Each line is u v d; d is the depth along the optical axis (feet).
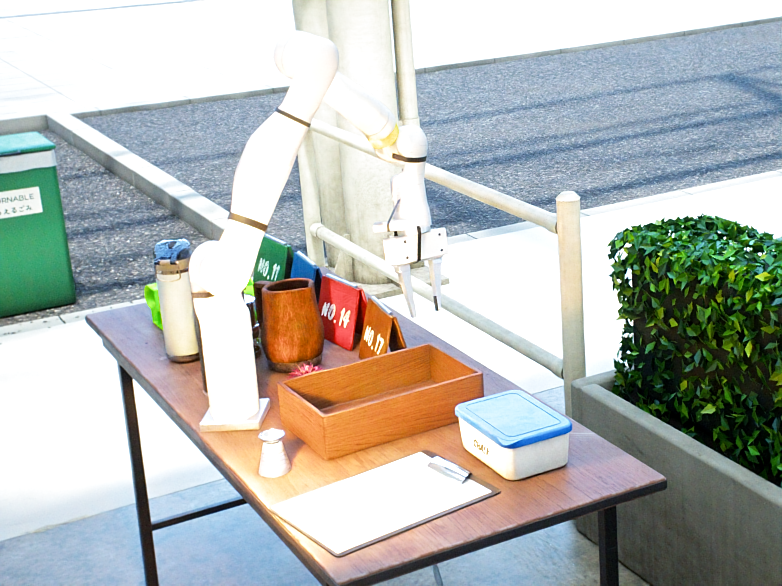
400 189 9.304
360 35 17.609
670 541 10.775
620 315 11.315
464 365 8.855
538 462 7.904
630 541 11.302
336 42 17.738
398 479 7.940
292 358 9.562
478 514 7.525
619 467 7.983
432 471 8.015
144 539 11.259
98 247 21.228
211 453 8.544
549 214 11.900
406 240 9.291
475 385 8.690
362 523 7.466
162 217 22.693
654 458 10.743
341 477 8.037
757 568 9.852
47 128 29.969
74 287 18.705
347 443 8.297
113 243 21.411
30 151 17.961
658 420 10.818
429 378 9.296
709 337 10.241
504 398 8.335
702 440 10.642
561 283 11.811
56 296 18.566
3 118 29.547
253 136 8.496
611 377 11.710
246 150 8.496
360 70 17.735
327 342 10.158
